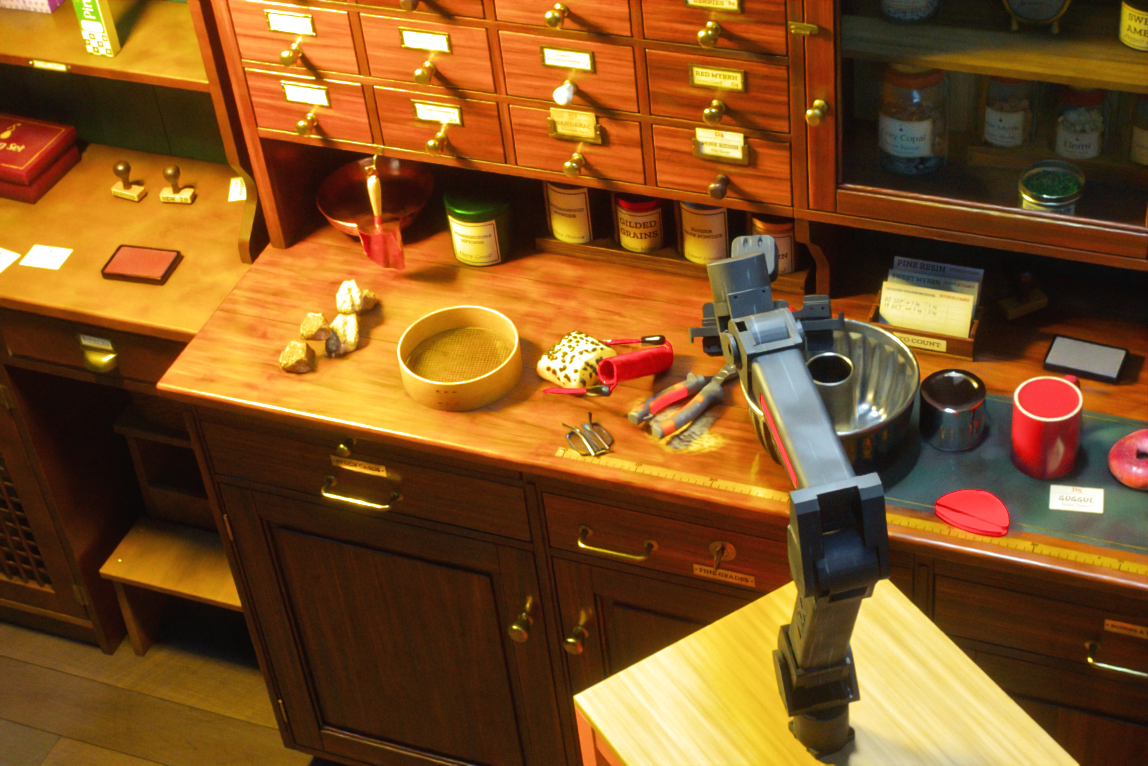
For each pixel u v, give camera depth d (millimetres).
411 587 2864
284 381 2712
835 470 1859
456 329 2741
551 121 2586
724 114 2479
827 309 2162
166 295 2953
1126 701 2450
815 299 2178
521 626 2774
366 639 2992
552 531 2656
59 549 3420
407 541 2790
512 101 2595
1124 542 2334
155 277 2970
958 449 2477
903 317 2625
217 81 2811
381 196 3009
